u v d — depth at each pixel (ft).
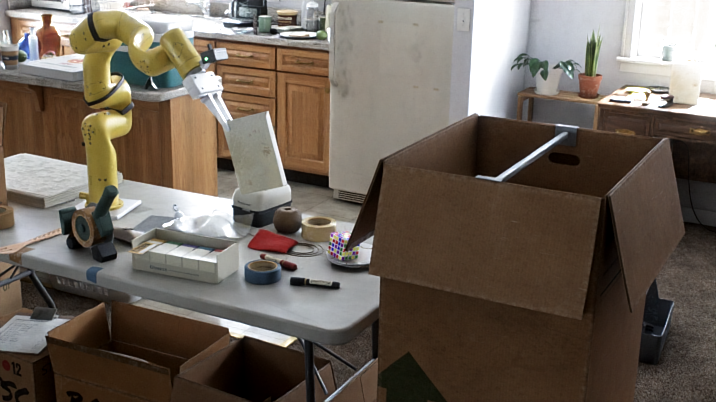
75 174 11.665
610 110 16.755
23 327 11.613
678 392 12.220
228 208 10.934
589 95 18.218
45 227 10.199
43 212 10.658
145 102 14.613
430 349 7.863
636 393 12.185
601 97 18.361
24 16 22.346
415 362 7.964
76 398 10.887
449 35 17.140
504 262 7.174
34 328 11.594
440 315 7.738
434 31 17.252
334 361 12.818
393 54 17.736
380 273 7.614
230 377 10.647
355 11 17.869
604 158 8.834
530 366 7.483
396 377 8.091
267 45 19.683
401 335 7.961
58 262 9.279
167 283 8.845
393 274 7.566
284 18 20.577
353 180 18.813
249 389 10.876
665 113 16.293
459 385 7.822
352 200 19.164
